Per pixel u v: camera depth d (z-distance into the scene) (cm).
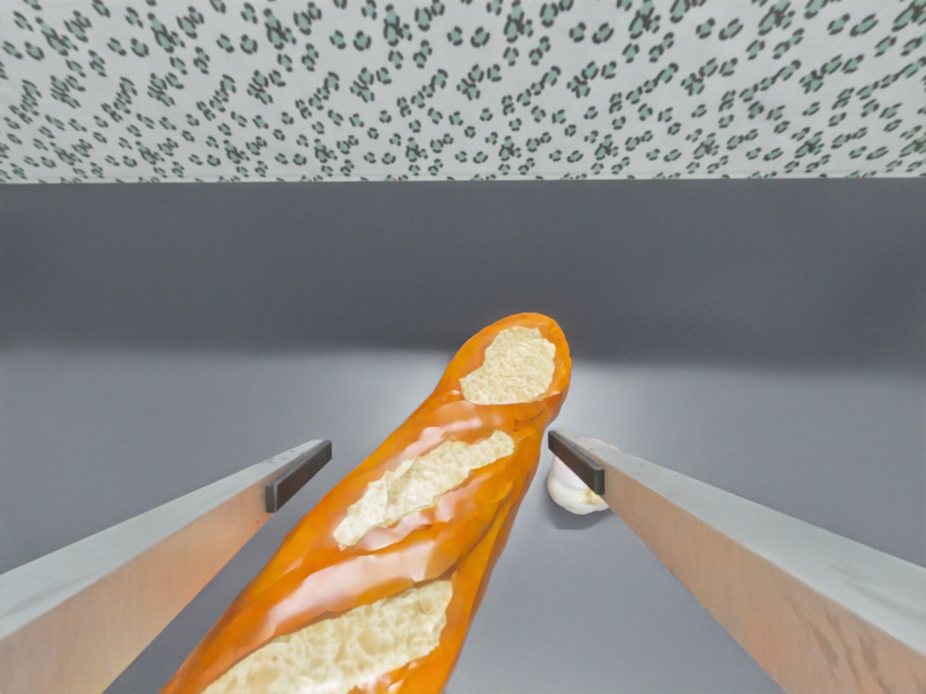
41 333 38.1
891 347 33.2
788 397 31.0
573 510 25.0
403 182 50.3
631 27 35.3
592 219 44.5
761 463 28.1
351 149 47.1
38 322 39.0
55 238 46.6
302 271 41.6
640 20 34.8
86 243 45.8
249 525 5.9
